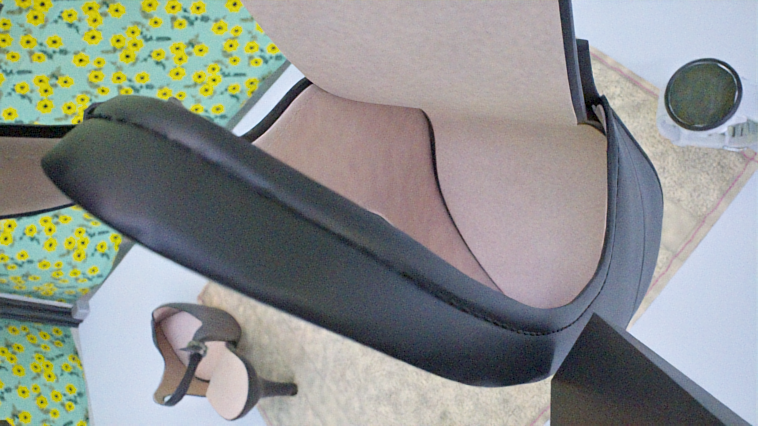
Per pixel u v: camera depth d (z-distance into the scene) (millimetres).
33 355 747
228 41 611
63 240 736
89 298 874
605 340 79
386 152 166
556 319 80
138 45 575
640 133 399
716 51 381
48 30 523
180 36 586
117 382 727
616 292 117
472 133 185
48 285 774
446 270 55
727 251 353
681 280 367
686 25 397
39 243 716
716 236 359
